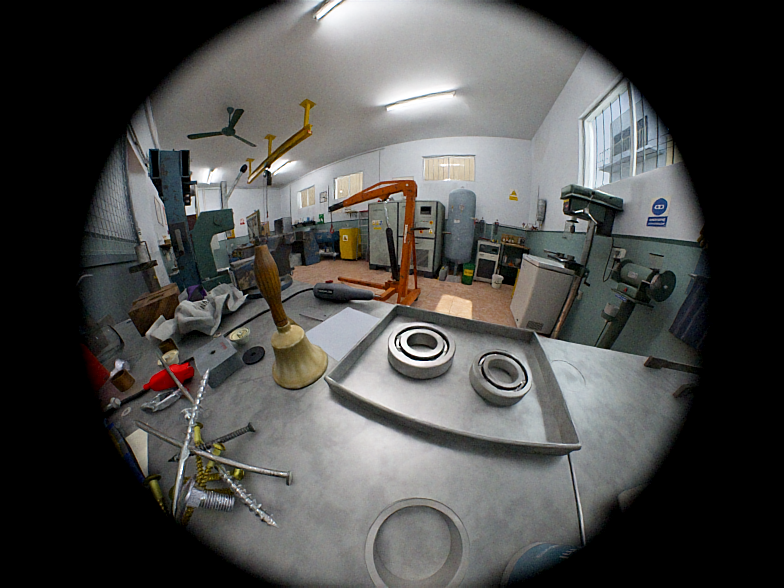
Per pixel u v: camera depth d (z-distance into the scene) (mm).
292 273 3496
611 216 541
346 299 352
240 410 105
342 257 4791
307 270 3863
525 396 131
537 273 1272
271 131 1811
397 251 3357
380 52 690
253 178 2672
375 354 212
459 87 1148
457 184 3072
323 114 1755
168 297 193
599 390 102
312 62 688
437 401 144
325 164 4194
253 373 155
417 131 2545
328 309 329
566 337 1143
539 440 82
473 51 553
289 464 75
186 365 107
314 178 4672
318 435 106
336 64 791
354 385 163
